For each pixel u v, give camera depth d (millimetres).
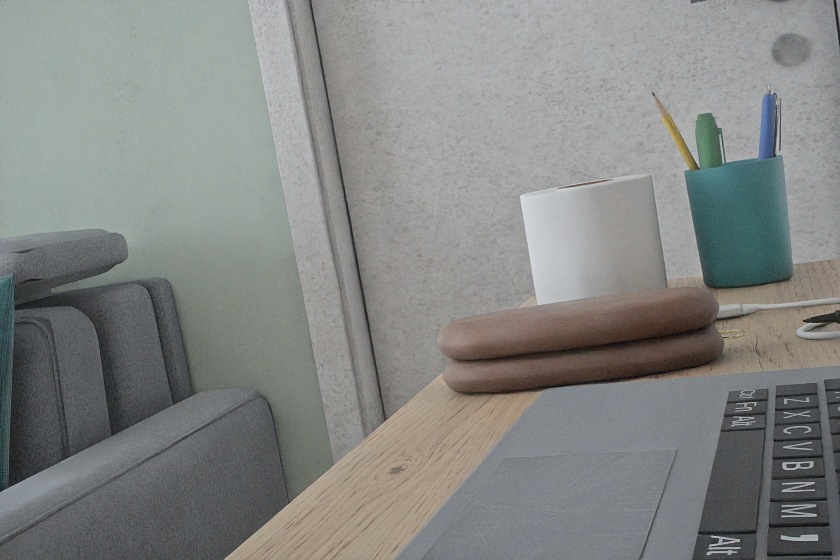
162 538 1202
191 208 1545
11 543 985
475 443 450
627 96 1362
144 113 1545
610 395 442
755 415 370
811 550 249
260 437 1465
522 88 1407
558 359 525
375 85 1476
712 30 1315
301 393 1533
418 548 299
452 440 462
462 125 1443
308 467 1550
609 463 347
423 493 392
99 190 1593
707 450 344
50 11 1571
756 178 729
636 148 1369
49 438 1316
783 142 1308
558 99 1393
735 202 734
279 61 1447
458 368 547
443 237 1478
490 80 1419
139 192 1570
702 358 518
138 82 1540
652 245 745
